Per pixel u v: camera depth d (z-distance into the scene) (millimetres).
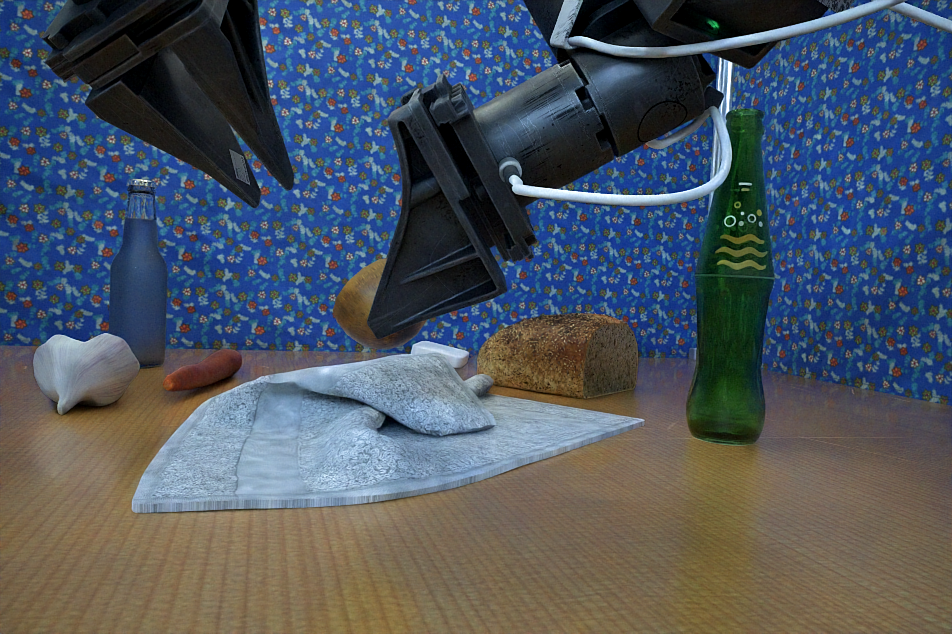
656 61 329
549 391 701
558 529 312
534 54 1061
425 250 357
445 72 1022
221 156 320
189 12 267
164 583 239
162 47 272
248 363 822
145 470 355
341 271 995
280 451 407
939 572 284
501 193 341
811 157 974
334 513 318
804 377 971
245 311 960
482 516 324
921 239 807
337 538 288
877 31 876
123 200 908
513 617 227
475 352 982
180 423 486
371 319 375
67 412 503
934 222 792
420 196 333
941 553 306
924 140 808
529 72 1060
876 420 645
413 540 290
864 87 892
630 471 418
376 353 1002
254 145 308
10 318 878
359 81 987
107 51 273
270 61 951
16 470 359
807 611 242
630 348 758
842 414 669
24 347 867
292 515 312
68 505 311
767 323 1047
